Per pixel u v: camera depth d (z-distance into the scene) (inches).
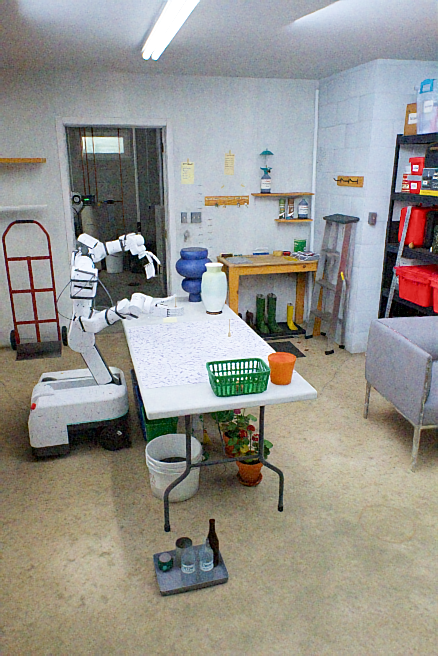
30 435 116.66
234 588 83.21
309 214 208.39
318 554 90.32
